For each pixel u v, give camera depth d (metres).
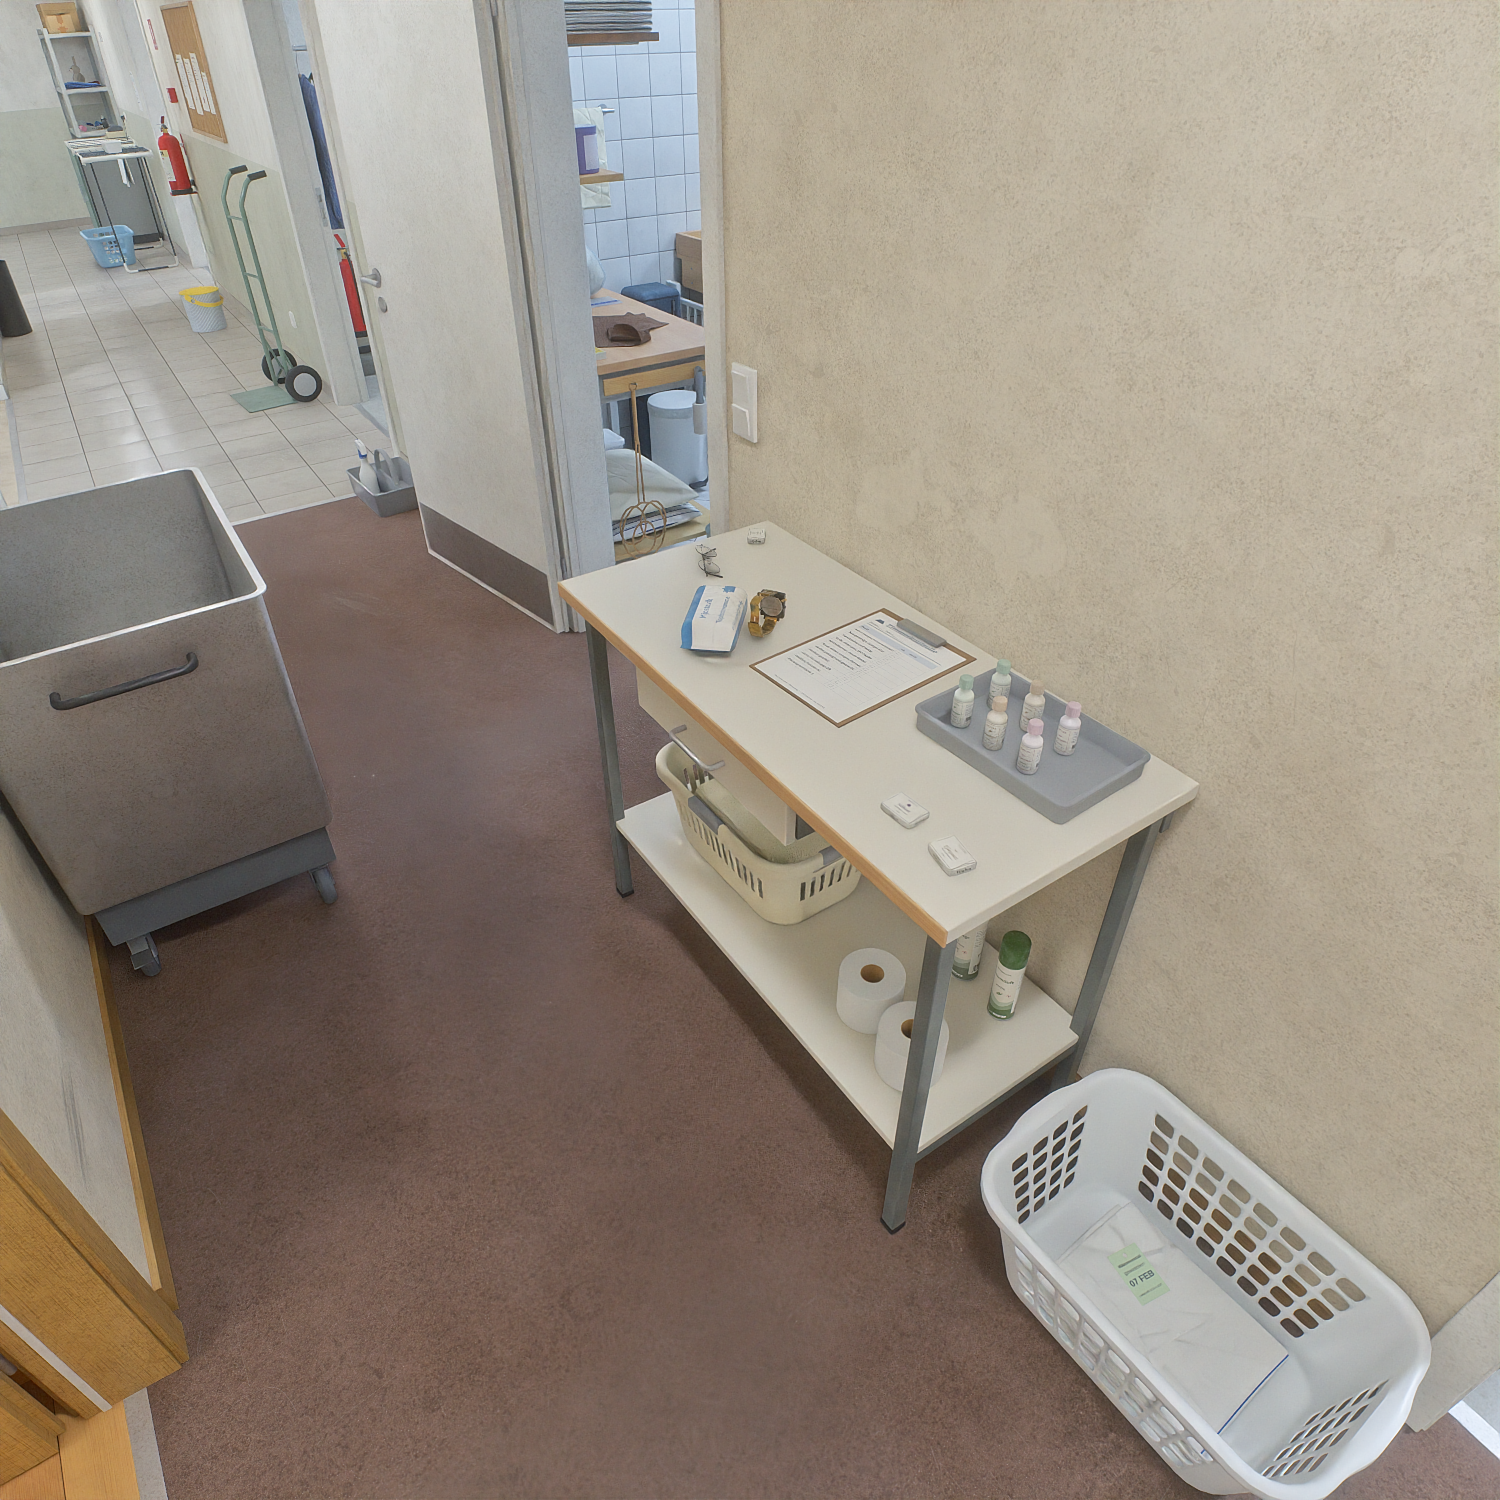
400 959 2.270
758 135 1.746
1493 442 0.972
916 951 1.957
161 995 2.186
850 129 1.557
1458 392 0.983
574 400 2.983
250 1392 1.545
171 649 1.849
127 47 7.731
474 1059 2.053
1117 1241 1.675
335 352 5.261
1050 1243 1.732
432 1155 1.880
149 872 2.055
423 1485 1.446
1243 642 1.295
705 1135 1.912
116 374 6.018
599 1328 1.628
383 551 3.960
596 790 2.751
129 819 1.971
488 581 3.637
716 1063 2.042
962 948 1.847
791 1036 2.094
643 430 4.613
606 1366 1.581
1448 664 1.084
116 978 2.225
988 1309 1.646
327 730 2.987
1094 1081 1.693
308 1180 1.838
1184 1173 1.670
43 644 2.422
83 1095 1.677
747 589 1.897
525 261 2.722
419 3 2.477
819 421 1.892
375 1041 2.089
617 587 1.908
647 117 4.060
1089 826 1.350
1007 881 1.268
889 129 1.490
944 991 1.355
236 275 6.885
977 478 1.597
